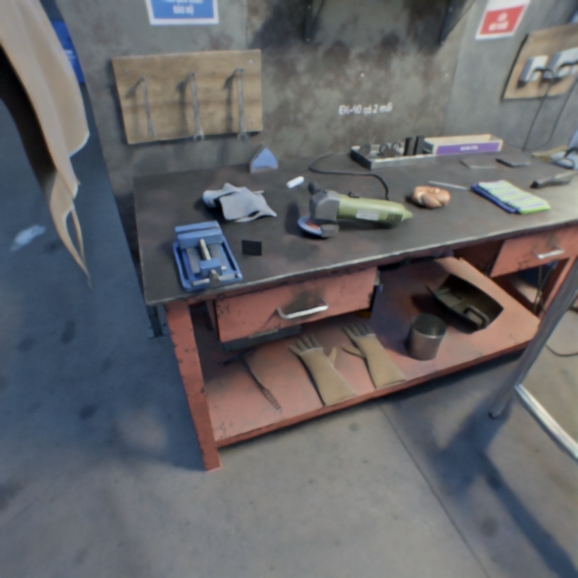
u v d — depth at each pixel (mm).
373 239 958
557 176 1284
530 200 1125
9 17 645
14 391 1507
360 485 1258
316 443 1376
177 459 1316
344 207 931
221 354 1463
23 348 1696
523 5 1413
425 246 936
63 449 1320
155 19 1043
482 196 1183
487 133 1719
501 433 1411
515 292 1905
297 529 1145
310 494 1233
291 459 1327
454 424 1444
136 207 1072
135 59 1070
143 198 1119
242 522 1158
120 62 1061
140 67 1088
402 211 974
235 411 1268
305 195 1157
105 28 1019
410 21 1291
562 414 1474
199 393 1016
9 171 3427
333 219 943
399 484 1261
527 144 1848
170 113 1201
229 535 1125
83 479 1239
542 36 1497
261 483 1258
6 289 2034
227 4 1081
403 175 1300
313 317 992
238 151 1376
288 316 900
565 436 1162
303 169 1325
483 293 1685
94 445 1341
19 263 2234
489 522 1158
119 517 1150
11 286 2056
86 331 1796
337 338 1543
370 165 1327
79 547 1084
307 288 919
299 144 1441
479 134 1706
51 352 1684
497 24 1413
